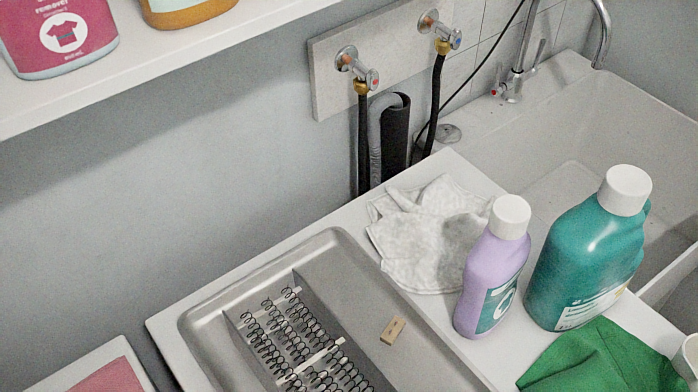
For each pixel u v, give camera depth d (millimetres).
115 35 559
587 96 1614
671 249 1567
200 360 914
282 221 1321
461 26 1282
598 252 808
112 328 1190
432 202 1114
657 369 911
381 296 1011
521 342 953
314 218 1391
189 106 971
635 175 790
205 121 1011
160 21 575
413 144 1458
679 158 1501
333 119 1214
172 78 919
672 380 857
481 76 1453
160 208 1070
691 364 914
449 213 1120
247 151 1118
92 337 1170
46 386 917
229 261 1291
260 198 1225
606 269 835
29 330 1057
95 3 525
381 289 1015
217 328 976
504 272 824
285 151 1184
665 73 1527
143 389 911
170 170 1030
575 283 850
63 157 886
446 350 929
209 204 1143
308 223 1388
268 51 1002
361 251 1043
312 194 1328
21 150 839
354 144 1310
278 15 614
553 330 953
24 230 923
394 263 1035
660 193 1590
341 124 1240
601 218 812
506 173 1582
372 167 1312
